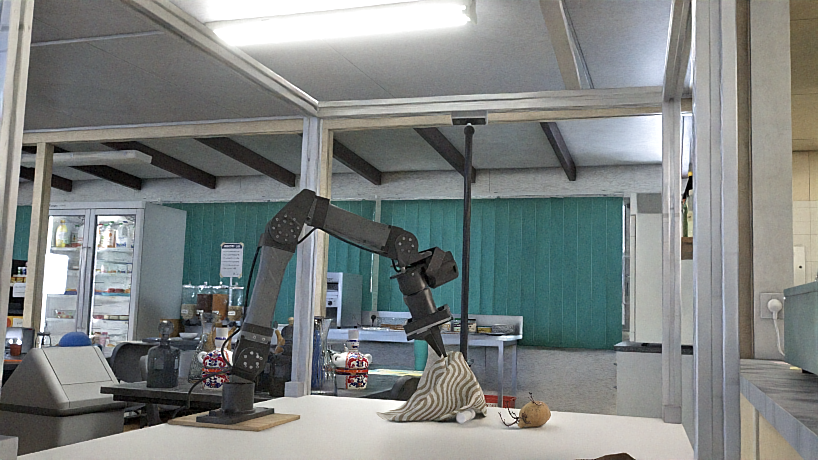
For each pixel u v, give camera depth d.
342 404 1.838
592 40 3.641
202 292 7.255
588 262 6.166
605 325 6.079
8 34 1.047
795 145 5.652
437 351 1.664
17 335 4.168
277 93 1.843
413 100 1.984
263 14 3.451
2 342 1.037
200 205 7.365
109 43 3.909
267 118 5.309
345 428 1.472
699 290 0.768
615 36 3.579
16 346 4.075
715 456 0.756
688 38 1.394
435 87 4.491
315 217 1.565
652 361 4.495
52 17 3.574
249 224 7.170
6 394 3.077
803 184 5.799
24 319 5.817
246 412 1.489
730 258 0.763
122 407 3.234
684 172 5.890
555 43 1.557
